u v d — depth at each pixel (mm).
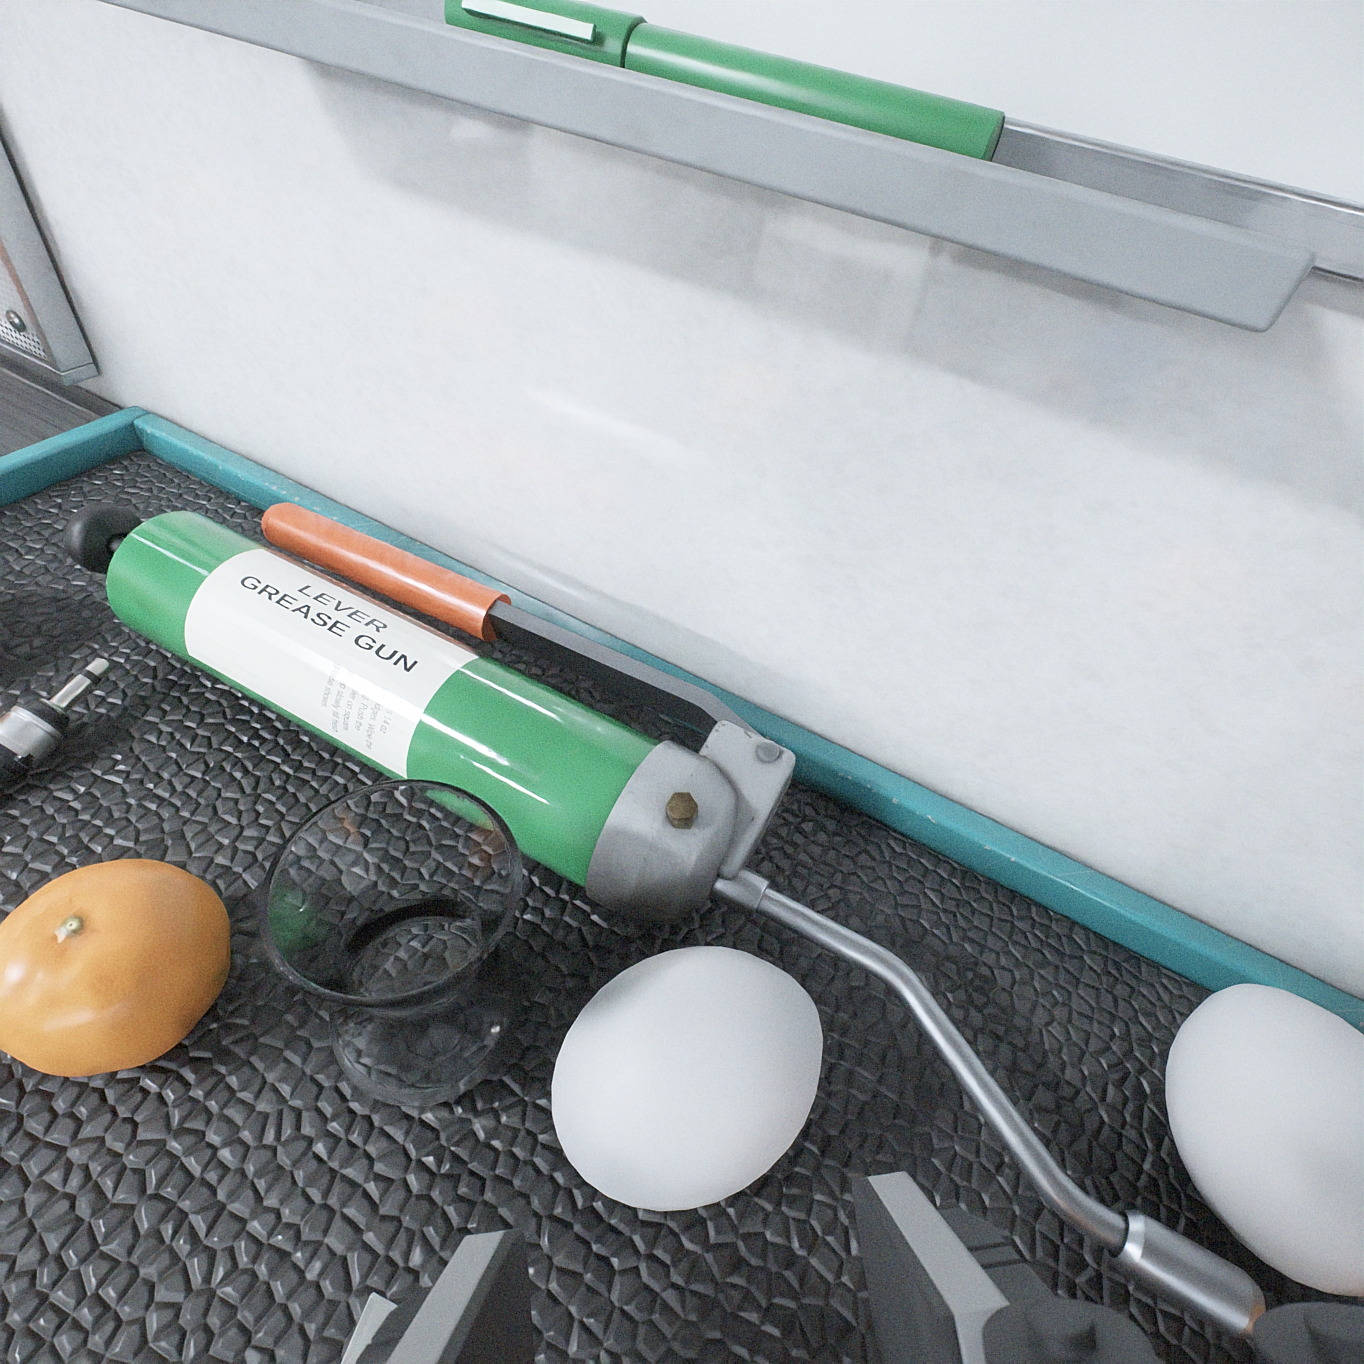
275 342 364
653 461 299
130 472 428
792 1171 233
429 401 338
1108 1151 247
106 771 298
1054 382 215
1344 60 150
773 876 302
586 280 267
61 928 205
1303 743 240
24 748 283
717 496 294
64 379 437
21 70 340
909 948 288
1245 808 263
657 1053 193
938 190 145
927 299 219
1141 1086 263
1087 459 223
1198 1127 223
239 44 278
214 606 295
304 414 385
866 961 248
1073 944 297
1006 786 308
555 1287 207
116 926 209
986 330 216
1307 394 189
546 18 177
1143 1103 259
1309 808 252
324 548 333
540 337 290
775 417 263
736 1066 193
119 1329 191
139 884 218
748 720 335
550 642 308
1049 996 282
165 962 212
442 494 370
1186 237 131
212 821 289
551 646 311
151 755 305
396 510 395
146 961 209
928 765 321
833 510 273
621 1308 206
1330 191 161
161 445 435
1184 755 262
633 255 253
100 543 339
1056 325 207
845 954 250
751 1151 193
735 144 157
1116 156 171
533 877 290
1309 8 148
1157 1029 278
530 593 382
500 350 303
